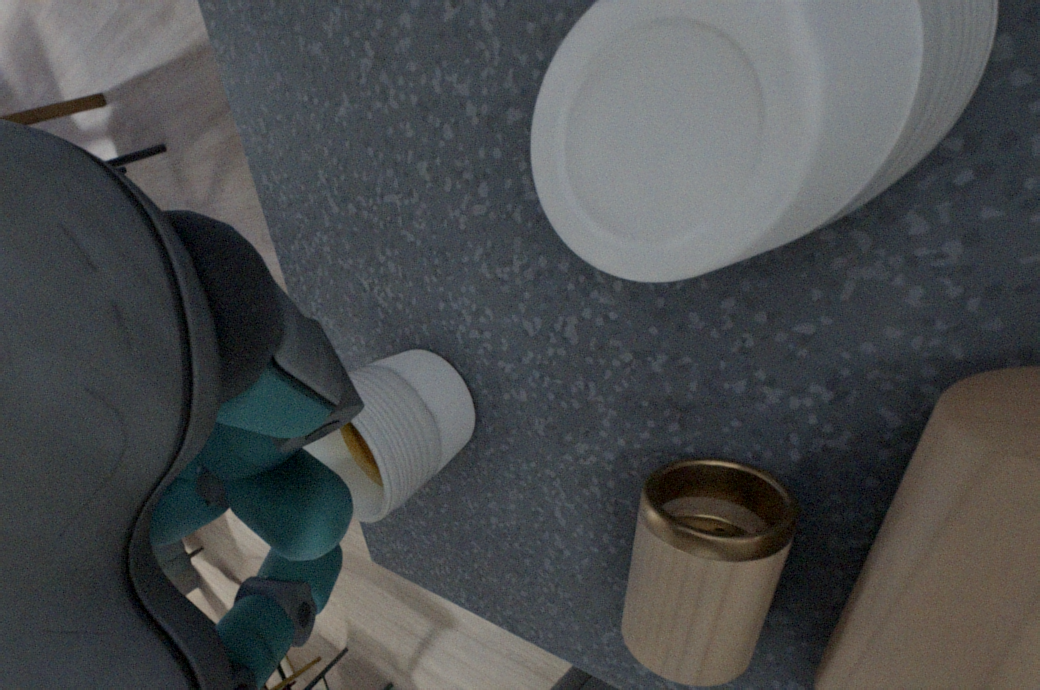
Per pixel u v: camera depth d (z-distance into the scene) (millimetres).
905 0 97
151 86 2107
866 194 120
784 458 182
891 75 98
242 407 84
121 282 52
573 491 254
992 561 121
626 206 122
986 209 126
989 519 119
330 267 306
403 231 256
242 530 3815
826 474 175
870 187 117
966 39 106
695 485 200
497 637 2121
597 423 228
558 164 127
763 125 98
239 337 69
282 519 147
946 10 102
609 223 126
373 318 300
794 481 183
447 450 266
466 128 210
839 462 171
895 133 106
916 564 135
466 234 232
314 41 243
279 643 176
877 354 152
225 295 66
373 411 244
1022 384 119
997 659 130
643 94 110
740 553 169
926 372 147
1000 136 120
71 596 57
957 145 125
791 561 196
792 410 174
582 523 259
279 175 302
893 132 106
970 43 108
